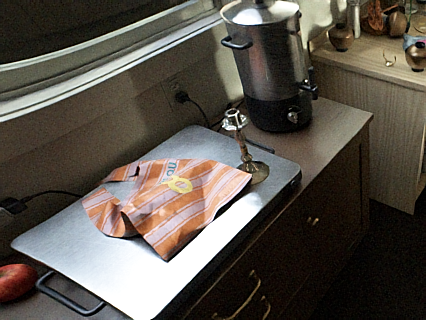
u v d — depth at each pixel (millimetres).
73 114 872
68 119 866
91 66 927
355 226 1570
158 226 784
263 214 897
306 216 1116
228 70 1264
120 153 1022
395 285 1719
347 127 1221
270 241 982
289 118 1138
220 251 801
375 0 1975
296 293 1245
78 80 892
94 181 984
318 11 1594
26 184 859
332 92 1720
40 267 841
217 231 834
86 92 880
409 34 1771
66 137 890
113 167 1017
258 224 932
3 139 790
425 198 2105
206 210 873
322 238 1301
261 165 969
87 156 946
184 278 751
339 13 1741
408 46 1642
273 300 1114
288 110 1134
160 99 1075
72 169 926
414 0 2079
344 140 1173
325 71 1660
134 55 985
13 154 809
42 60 855
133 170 962
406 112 1591
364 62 1574
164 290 732
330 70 1642
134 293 726
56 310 771
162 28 1063
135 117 1025
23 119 801
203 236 824
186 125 1187
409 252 1846
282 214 965
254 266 955
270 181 947
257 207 885
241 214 870
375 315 1617
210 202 885
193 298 791
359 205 1525
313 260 1277
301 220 1099
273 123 1154
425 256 1832
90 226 839
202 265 773
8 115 792
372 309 1636
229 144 1048
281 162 998
